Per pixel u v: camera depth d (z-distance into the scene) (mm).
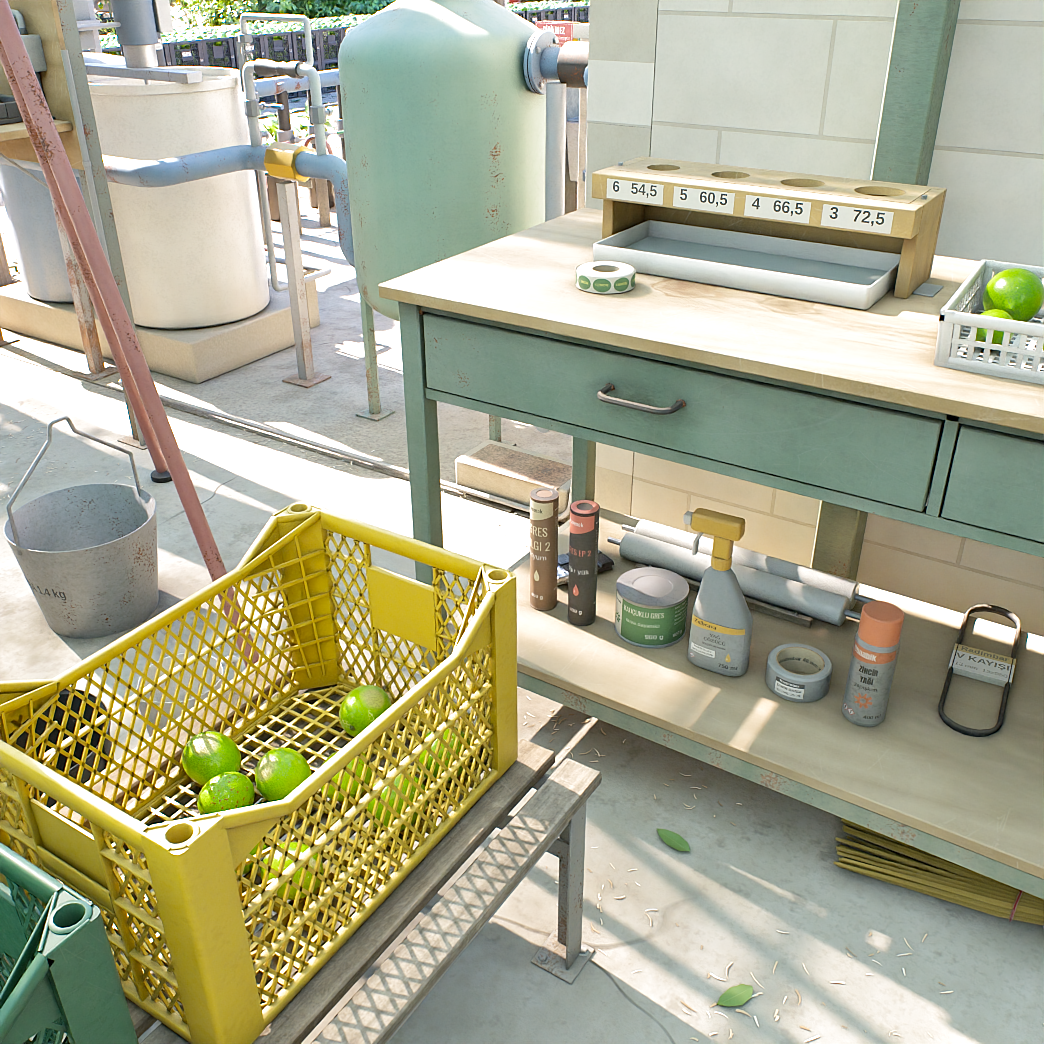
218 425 3259
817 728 1660
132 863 947
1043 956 1542
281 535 1403
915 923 1594
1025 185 1778
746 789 1848
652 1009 1468
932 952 1548
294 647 1475
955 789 1539
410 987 1103
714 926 1591
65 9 2583
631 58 2065
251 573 1375
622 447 1506
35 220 3724
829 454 1328
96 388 3536
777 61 1916
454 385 1630
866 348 1337
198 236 3467
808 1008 1468
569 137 5134
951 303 1273
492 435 3075
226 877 935
